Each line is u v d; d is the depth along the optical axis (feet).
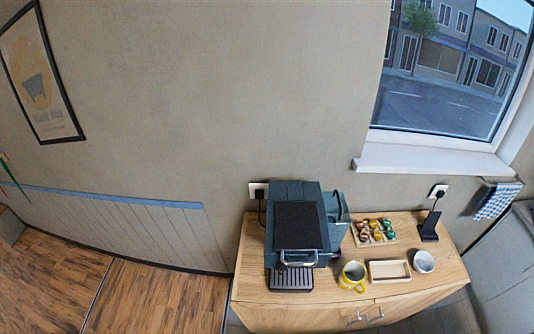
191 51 1.615
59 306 3.442
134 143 2.318
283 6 1.340
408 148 2.453
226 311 4.129
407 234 2.459
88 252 5.056
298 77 1.744
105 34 1.428
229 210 3.023
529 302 1.590
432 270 1.837
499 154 2.267
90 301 3.827
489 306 2.578
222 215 3.117
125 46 1.538
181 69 1.727
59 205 3.602
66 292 3.835
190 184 2.722
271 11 1.374
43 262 4.395
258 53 1.622
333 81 1.735
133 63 1.662
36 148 2.456
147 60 1.652
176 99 1.934
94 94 1.862
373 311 2.101
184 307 4.145
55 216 4.069
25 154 2.579
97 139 2.293
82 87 1.790
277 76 1.752
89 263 4.753
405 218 2.686
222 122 2.094
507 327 1.870
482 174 2.051
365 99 1.811
